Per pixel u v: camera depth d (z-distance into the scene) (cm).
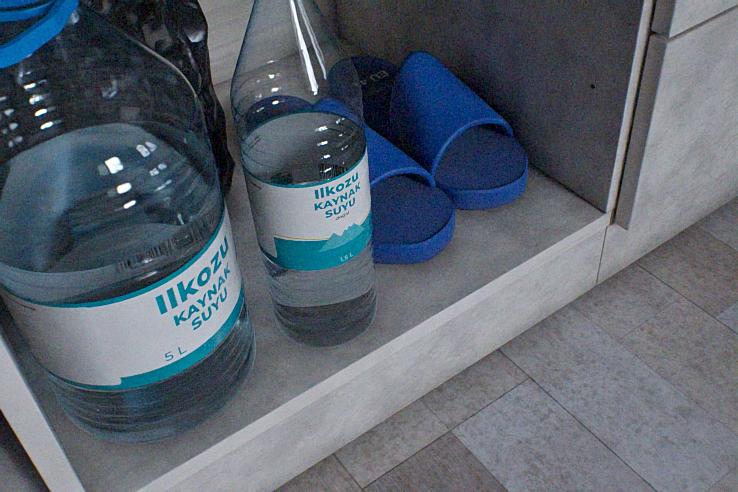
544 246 73.6
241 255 75.1
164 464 59.3
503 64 79.2
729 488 66.7
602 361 76.9
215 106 75.1
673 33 62.9
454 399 74.7
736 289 82.5
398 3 89.6
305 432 66.9
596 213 76.5
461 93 79.9
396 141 83.5
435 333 70.5
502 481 68.3
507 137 81.8
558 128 76.6
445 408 74.0
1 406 46.6
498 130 82.9
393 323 68.0
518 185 76.2
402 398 73.2
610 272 84.2
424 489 68.2
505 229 75.6
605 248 80.6
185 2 68.5
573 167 77.2
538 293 77.5
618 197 76.0
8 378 45.9
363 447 71.5
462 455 70.4
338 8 101.0
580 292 82.6
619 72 67.2
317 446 69.2
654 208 77.0
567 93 73.4
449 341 72.6
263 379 64.5
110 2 61.0
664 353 77.1
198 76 70.2
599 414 72.6
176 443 60.6
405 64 80.7
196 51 70.9
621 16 64.4
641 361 76.6
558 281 78.6
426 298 69.8
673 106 68.9
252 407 62.6
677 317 80.3
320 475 69.7
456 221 76.8
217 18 92.4
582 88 71.6
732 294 82.0
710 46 67.2
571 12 68.7
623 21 64.5
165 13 65.3
